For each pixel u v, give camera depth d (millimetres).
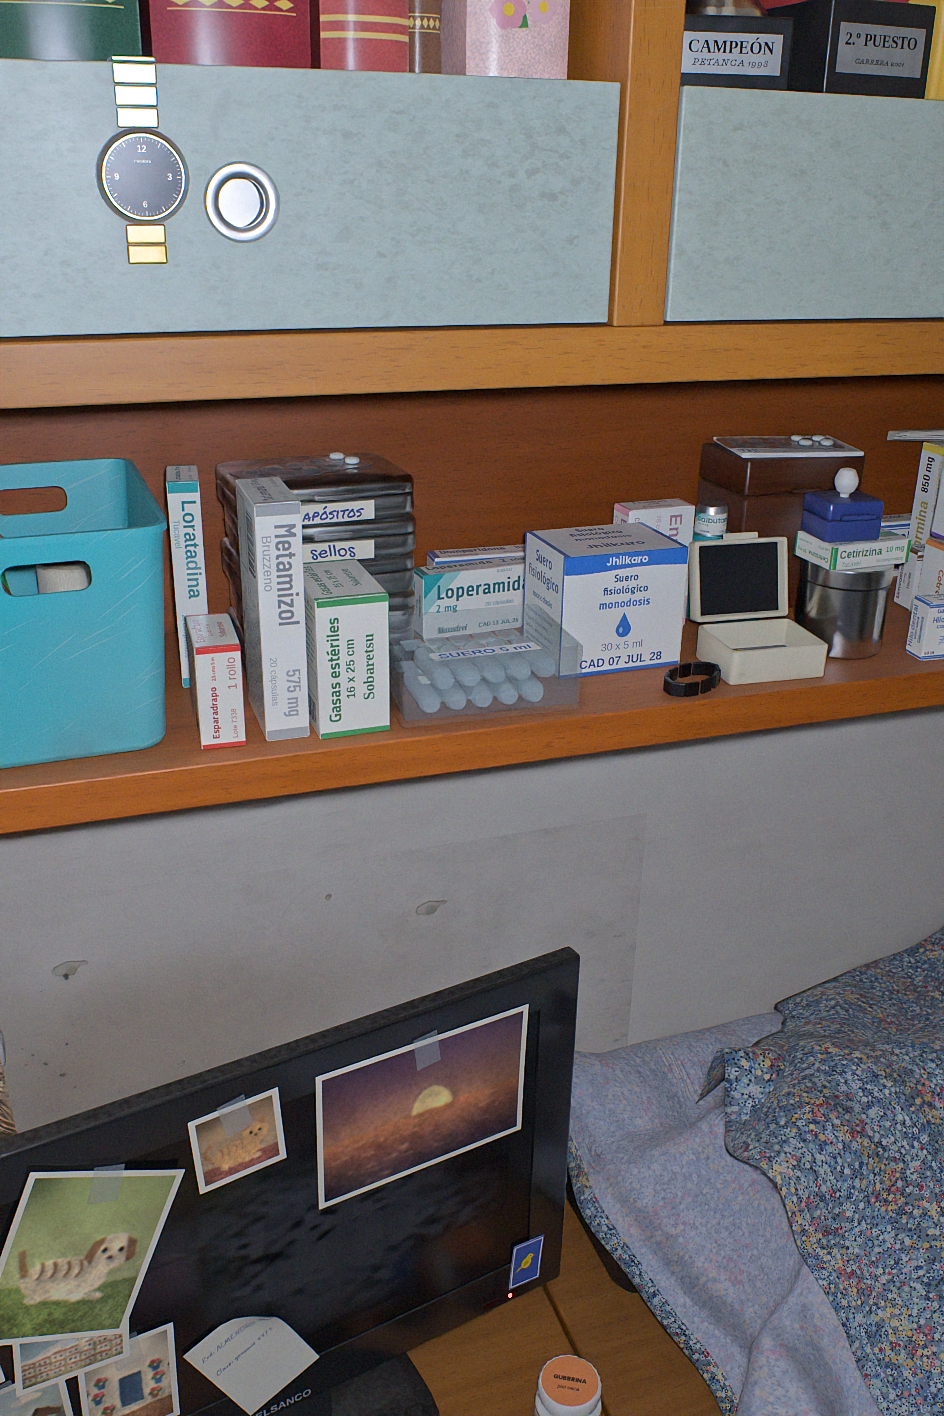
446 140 529
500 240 553
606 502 898
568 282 571
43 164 483
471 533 873
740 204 584
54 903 898
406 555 755
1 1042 908
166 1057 981
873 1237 857
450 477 852
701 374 609
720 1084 1063
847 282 618
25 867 880
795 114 575
